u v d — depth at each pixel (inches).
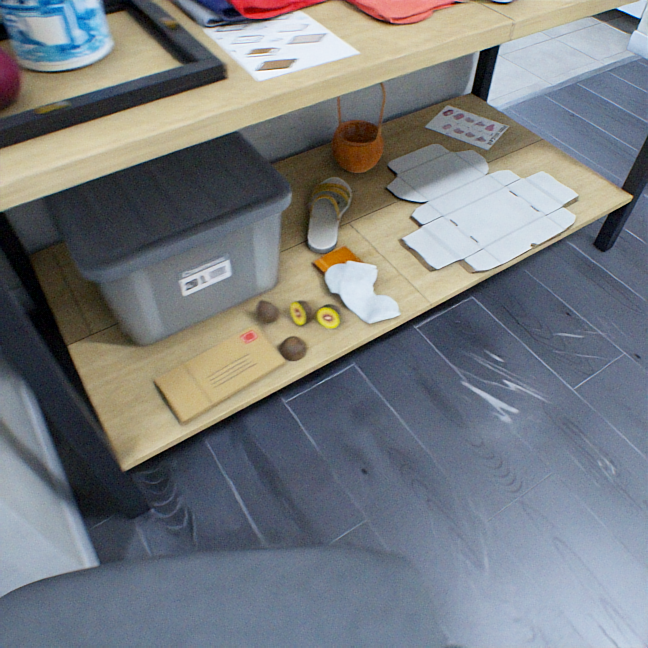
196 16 26.56
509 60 89.80
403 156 58.25
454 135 61.42
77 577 23.21
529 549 40.95
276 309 43.36
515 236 50.49
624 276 58.84
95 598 22.33
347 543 41.22
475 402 48.96
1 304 23.28
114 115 21.48
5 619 21.19
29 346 25.61
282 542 41.25
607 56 91.23
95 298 45.94
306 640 20.94
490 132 61.88
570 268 59.54
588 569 40.03
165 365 41.73
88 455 33.67
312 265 48.48
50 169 19.42
